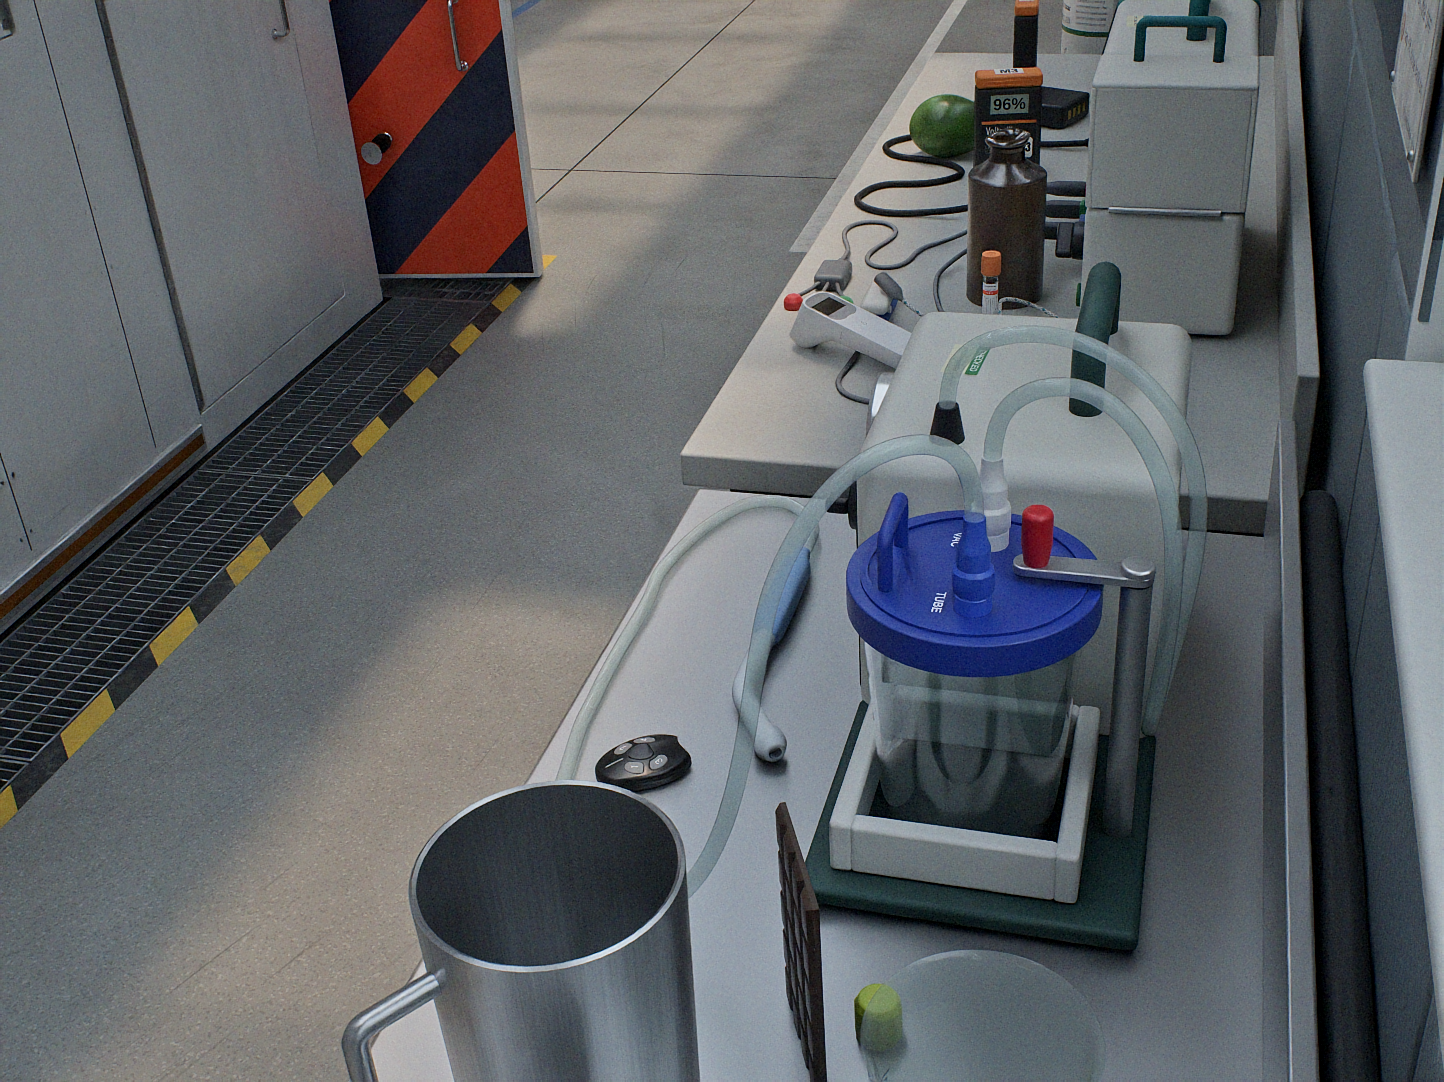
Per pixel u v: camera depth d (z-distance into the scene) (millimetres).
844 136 4773
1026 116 1734
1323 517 1007
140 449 3041
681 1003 642
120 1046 1923
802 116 4971
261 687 2540
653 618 1083
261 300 3391
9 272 2663
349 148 3683
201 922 2095
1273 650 916
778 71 5427
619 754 940
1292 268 1285
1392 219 913
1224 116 1299
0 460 2682
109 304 2916
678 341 3579
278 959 2030
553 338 3636
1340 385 1109
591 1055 614
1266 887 808
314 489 3092
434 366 3545
